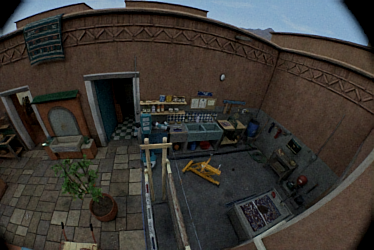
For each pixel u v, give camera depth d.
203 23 2.273
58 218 1.698
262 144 4.254
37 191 1.942
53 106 2.327
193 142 4.040
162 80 2.928
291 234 0.456
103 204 1.910
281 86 3.234
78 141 2.815
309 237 0.354
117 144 3.821
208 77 3.146
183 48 2.565
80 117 2.749
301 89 2.602
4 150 2.128
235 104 3.892
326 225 0.294
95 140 3.424
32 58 1.500
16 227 1.107
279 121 3.479
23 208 1.484
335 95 1.734
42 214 1.608
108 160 3.248
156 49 2.448
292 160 2.886
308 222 0.383
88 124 3.063
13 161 2.253
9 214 1.198
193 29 2.304
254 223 1.788
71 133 2.907
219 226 2.201
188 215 2.366
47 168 2.534
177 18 2.114
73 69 2.144
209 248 1.835
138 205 2.404
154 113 3.238
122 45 2.204
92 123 3.084
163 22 2.114
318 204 0.437
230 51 2.803
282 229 0.521
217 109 3.847
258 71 3.315
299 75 2.573
